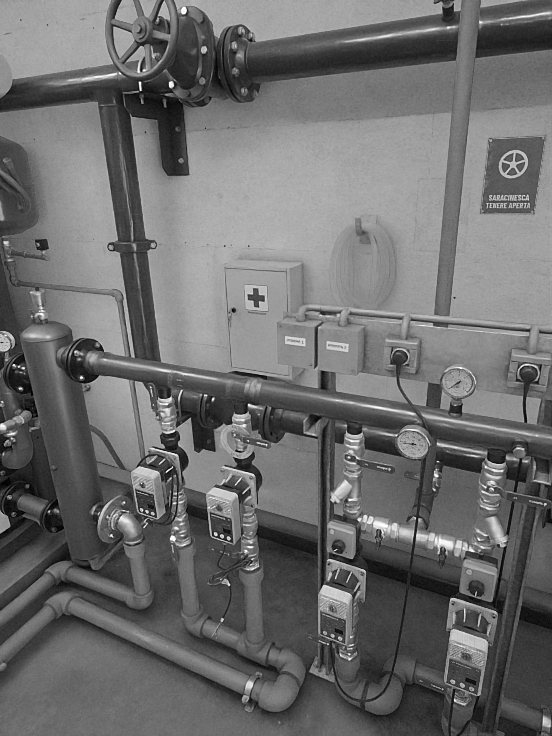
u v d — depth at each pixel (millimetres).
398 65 1416
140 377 1583
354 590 1430
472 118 1510
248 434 1466
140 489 1591
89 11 1948
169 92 1758
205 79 1513
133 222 1993
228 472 1542
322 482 1569
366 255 1797
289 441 2243
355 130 1668
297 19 1630
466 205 1599
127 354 2193
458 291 1700
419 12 1477
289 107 1738
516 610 1424
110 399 2679
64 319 2620
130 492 2791
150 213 2149
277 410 1985
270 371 2006
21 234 2543
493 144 1508
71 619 2086
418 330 1227
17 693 1791
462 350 1197
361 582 1458
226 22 1733
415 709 1701
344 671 1628
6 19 2132
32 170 2361
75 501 1933
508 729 1633
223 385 1449
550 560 1889
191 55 1471
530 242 1556
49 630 2038
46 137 2256
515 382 1126
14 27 2128
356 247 1803
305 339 1306
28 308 2717
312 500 2303
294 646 1939
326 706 1718
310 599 2151
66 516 1965
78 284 2487
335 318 1314
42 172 2338
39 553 2319
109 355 1658
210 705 1732
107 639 1991
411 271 1747
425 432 1133
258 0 1662
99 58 1999
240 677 1720
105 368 1641
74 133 2180
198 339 2271
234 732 1646
